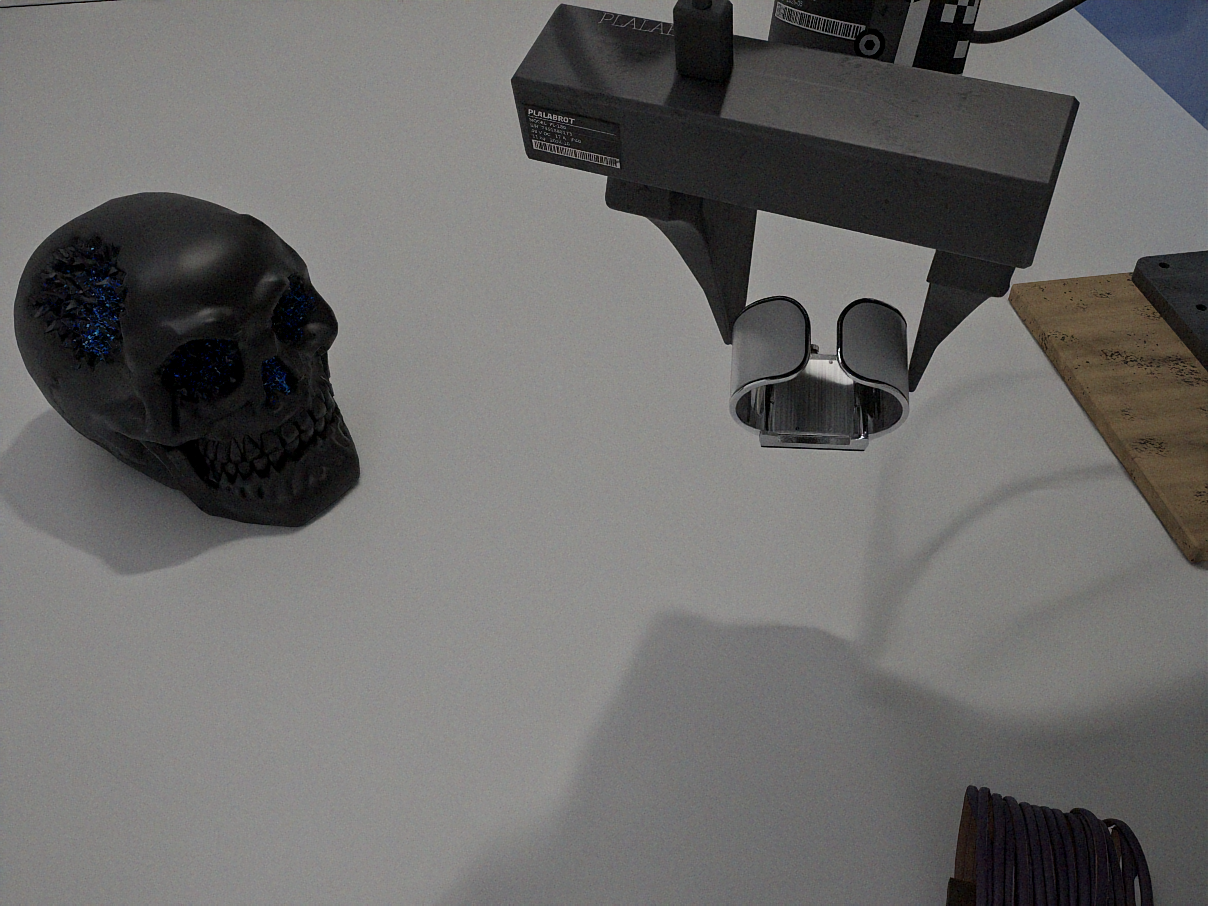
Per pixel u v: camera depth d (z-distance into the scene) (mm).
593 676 488
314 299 550
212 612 514
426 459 583
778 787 450
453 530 548
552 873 425
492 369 634
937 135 255
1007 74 884
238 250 504
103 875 426
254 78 887
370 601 518
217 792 450
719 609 513
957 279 318
